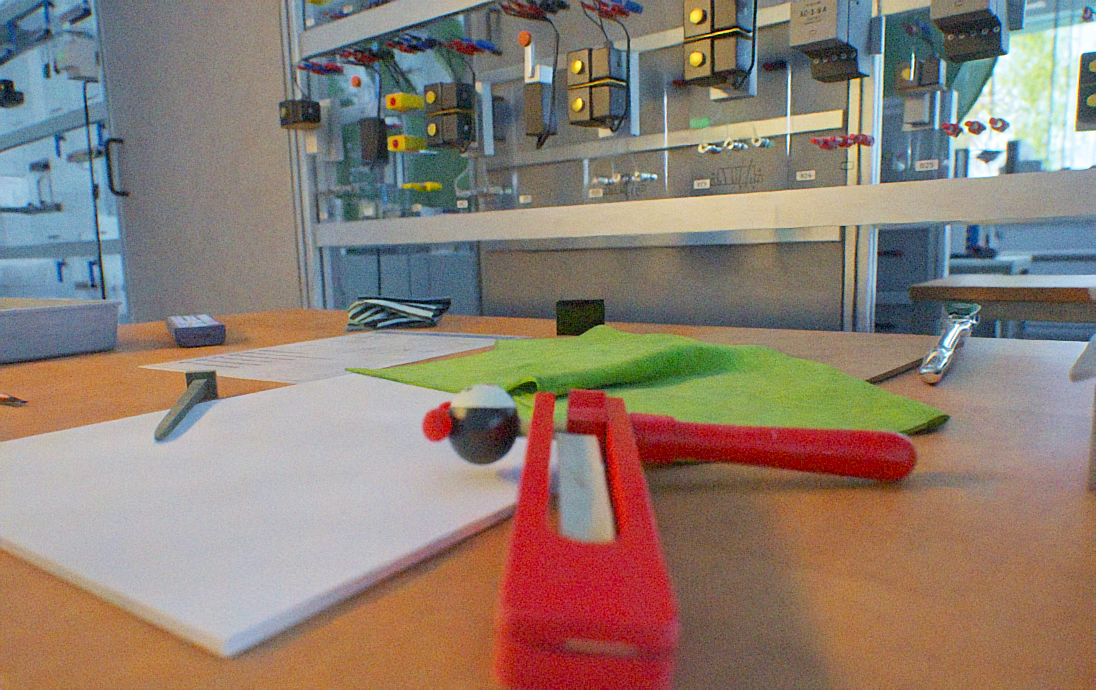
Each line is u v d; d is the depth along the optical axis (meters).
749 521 0.250
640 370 0.448
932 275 1.835
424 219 1.194
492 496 0.269
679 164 1.422
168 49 1.586
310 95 1.353
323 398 0.462
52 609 0.202
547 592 0.156
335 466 0.313
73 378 0.601
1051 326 6.539
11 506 0.274
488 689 0.159
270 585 0.202
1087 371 0.260
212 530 0.244
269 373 0.593
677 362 0.466
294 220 1.388
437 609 0.196
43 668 0.173
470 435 0.276
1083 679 0.156
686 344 0.478
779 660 0.167
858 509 0.258
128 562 0.220
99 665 0.173
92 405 0.486
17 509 0.270
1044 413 0.386
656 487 0.288
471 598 0.201
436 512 0.254
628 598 0.156
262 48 1.380
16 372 0.643
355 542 0.230
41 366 0.676
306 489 0.284
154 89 1.644
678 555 0.225
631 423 0.281
